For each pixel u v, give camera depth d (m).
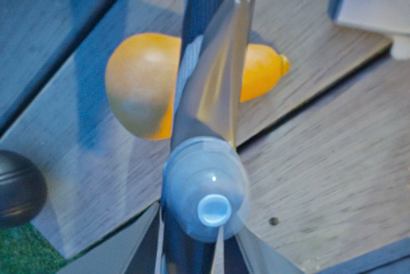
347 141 0.226
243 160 0.251
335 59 0.204
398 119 0.212
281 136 0.235
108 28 0.226
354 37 0.196
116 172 0.283
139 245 0.106
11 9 0.235
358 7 0.180
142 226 0.119
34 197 0.266
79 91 0.254
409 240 0.552
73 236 0.333
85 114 0.263
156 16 0.216
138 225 0.120
